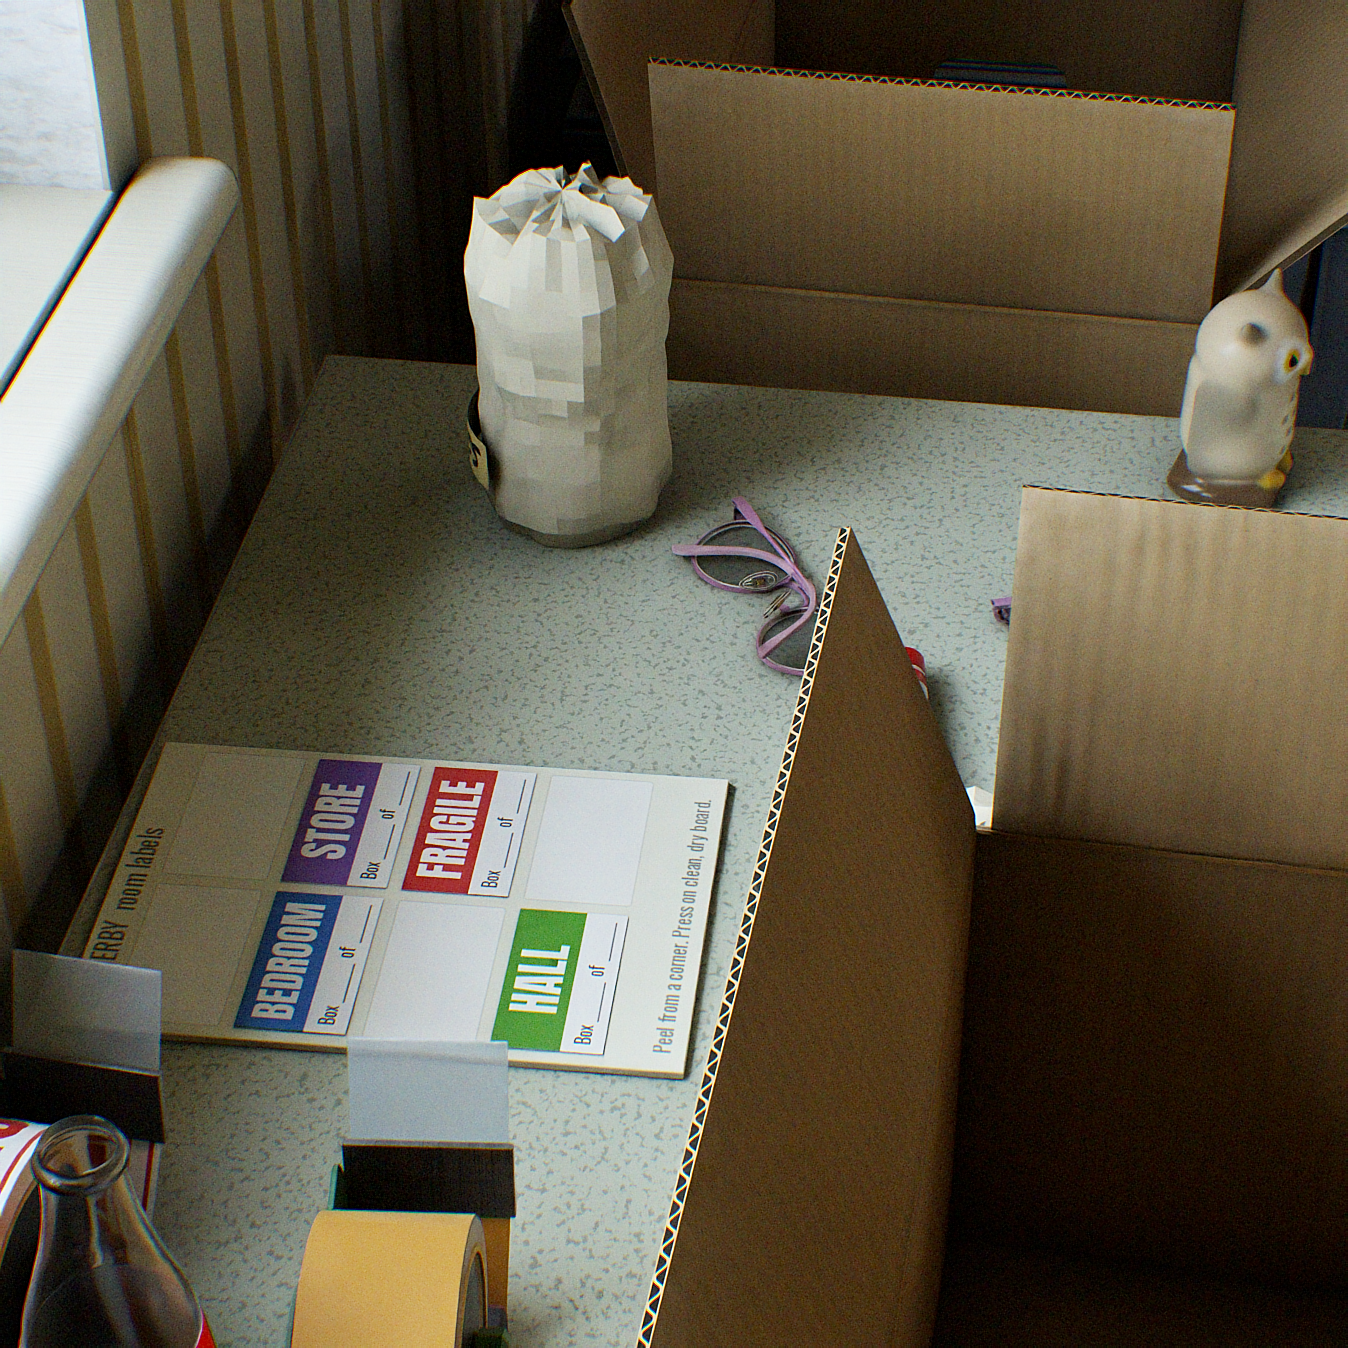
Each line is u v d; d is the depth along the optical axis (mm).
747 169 1462
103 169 1205
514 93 2038
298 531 1346
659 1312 617
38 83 1185
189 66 1302
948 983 835
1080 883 901
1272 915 895
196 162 1228
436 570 1322
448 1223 876
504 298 1247
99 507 1231
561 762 1218
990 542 1335
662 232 1267
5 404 1088
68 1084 993
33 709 1172
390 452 1395
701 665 1267
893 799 819
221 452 1403
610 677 1261
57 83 1183
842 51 1868
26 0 1162
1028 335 1513
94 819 1260
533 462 1304
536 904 1145
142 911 1144
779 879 728
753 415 1417
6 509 1034
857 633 819
